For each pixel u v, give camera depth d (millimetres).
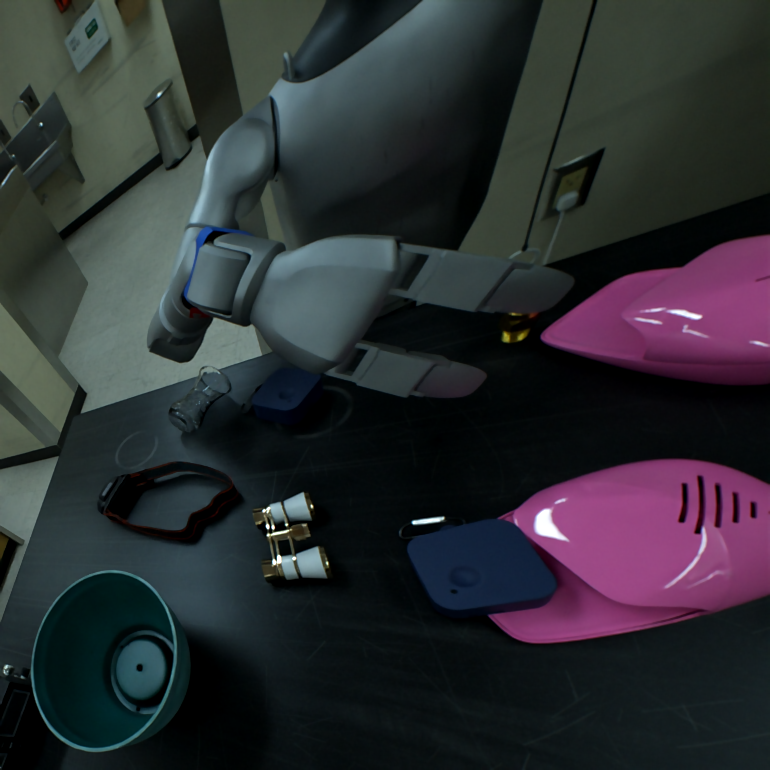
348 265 234
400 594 299
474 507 297
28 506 2295
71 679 390
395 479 341
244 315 295
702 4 585
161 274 2692
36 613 543
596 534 219
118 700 395
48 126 3793
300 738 294
